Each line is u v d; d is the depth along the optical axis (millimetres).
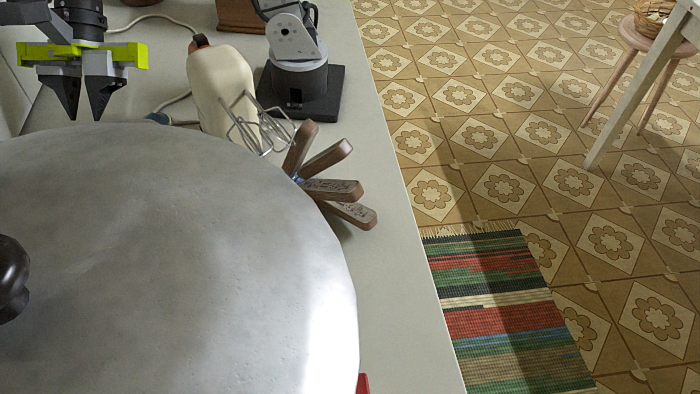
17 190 203
